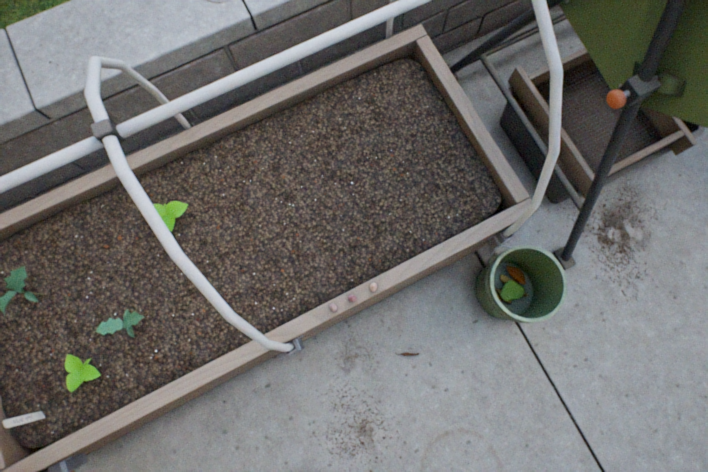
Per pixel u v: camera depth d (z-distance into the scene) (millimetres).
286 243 960
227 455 1111
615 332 1178
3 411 888
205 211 980
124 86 884
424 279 1213
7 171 948
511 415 1131
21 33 867
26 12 1423
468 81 1354
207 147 1024
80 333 920
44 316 930
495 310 1094
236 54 953
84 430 847
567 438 1118
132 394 898
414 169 1005
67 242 964
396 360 1163
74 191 959
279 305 934
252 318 928
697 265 1219
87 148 481
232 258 955
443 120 1036
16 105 831
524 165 1289
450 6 1177
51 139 925
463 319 1187
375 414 1133
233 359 877
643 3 679
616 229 1243
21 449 886
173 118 1050
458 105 1004
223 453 1112
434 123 1032
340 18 1008
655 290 1204
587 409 1134
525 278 1208
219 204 982
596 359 1162
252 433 1123
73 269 955
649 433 1120
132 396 897
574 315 1189
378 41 1167
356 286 945
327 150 1012
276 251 957
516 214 944
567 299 1199
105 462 1109
